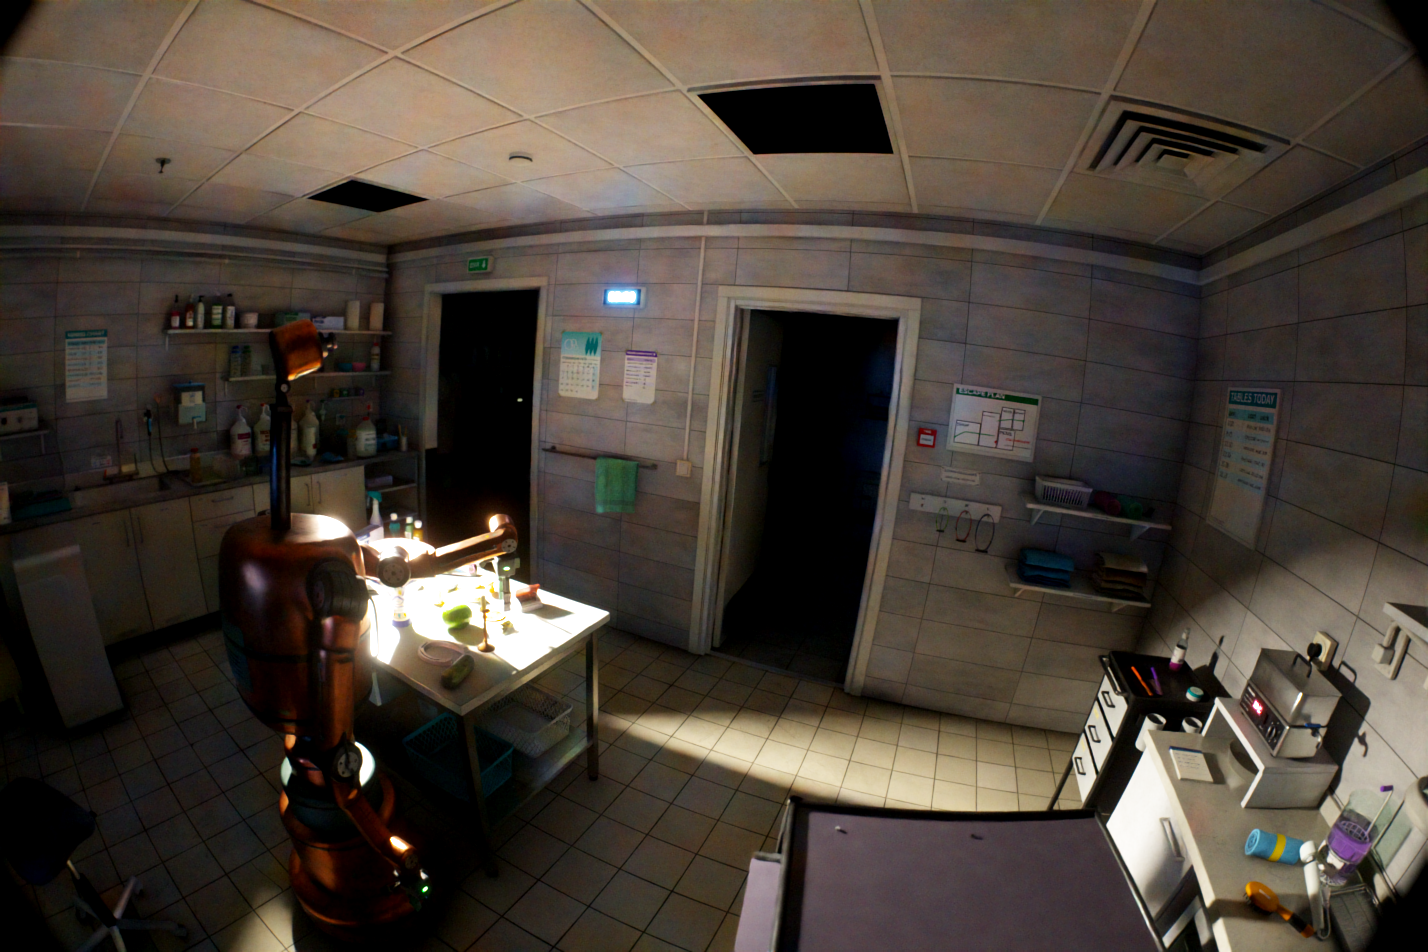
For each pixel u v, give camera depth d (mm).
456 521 5213
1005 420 2422
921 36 1001
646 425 3195
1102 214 1843
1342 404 915
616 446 3293
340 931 1006
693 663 3148
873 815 762
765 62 1248
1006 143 1471
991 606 2556
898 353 2599
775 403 3821
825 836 718
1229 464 1611
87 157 1096
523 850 1638
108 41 567
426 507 4090
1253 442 1435
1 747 844
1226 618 1457
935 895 587
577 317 3291
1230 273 1616
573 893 1484
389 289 4006
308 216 2786
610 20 1078
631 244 3086
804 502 6282
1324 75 489
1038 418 2354
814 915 568
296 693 956
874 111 1440
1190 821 775
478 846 1609
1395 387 673
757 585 4108
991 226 2326
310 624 976
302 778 1067
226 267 2720
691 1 983
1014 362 2380
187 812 1236
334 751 920
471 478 6693
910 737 2499
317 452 3509
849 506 6512
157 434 2449
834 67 1227
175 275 2379
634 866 1645
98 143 1037
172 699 1783
